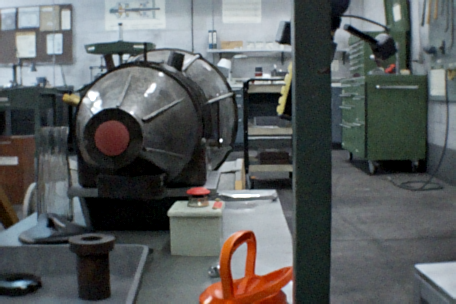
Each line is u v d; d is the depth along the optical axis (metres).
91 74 8.767
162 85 1.118
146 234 1.197
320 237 0.507
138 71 1.135
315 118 0.498
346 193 4.879
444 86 5.261
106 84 1.115
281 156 5.381
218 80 1.553
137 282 0.718
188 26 9.046
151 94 1.080
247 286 0.732
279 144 9.178
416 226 3.602
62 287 0.848
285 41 0.691
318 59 0.494
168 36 9.067
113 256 0.898
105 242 0.784
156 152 1.039
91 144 0.954
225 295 0.716
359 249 3.111
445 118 5.341
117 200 1.216
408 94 5.822
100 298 0.793
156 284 0.875
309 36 0.492
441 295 0.999
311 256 0.509
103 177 1.095
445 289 0.976
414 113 5.838
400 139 5.865
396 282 2.534
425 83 5.812
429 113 5.824
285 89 0.743
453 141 5.136
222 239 1.087
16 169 4.511
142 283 0.880
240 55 8.529
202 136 1.222
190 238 1.030
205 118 1.230
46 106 6.595
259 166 5.083
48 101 6.667
